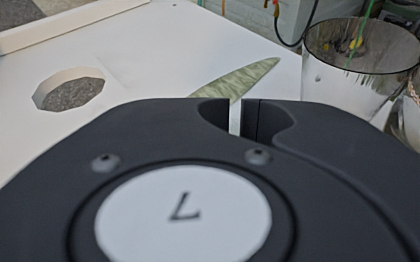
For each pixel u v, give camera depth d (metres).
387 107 0.286
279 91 0.314
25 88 0.348
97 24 0.460
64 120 0.303
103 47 0.406
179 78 0.342
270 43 0.385
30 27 0.407
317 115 0.060
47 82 0.363
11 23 2.568
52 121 0.303
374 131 0.050
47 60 0.391
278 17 1.701
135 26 0.446
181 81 0.338
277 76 0.333
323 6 1.700
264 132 0.085
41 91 0.357
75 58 0.390
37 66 0.382
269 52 0.370
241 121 0.108
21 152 0.275
